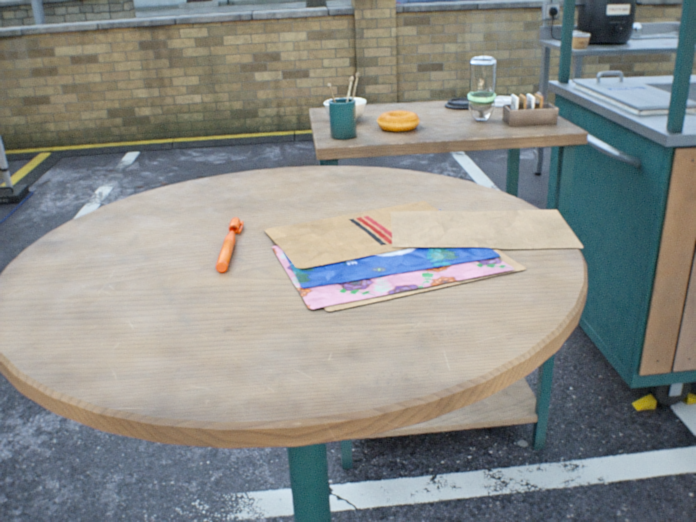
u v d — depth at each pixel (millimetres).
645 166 1780
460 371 543
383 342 590
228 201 959
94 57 5281
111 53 5281
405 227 822
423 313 635
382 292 670
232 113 5563
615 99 1950
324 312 644
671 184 1687
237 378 547
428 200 928
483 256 738
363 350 579
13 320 653
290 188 1002
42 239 852
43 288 718
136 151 5374
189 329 624
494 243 773
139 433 510
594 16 3684
